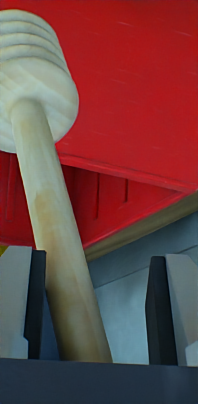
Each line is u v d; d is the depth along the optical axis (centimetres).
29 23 18.0
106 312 90.1
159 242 83.9
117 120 38.8
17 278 11.3
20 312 10.4
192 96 41.2
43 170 14.7
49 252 13.0
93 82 38.8
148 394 7.0
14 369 7.2
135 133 39.1
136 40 40.6
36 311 11.2
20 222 49.1
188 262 12.2
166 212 75.5
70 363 7.3
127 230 80.4
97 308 12.2
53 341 92.0
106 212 47.1
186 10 42.6
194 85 41.5
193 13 42.8
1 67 16.5
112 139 38.4
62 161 37.2
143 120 39.5
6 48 17.0
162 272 12.2
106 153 38.1
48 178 14.5
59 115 17.2
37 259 12.2
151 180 38.8
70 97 17.0
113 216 46.3
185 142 40.2
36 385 7.0
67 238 13.2
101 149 38.0
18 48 17.0
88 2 40.0
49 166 14.8
